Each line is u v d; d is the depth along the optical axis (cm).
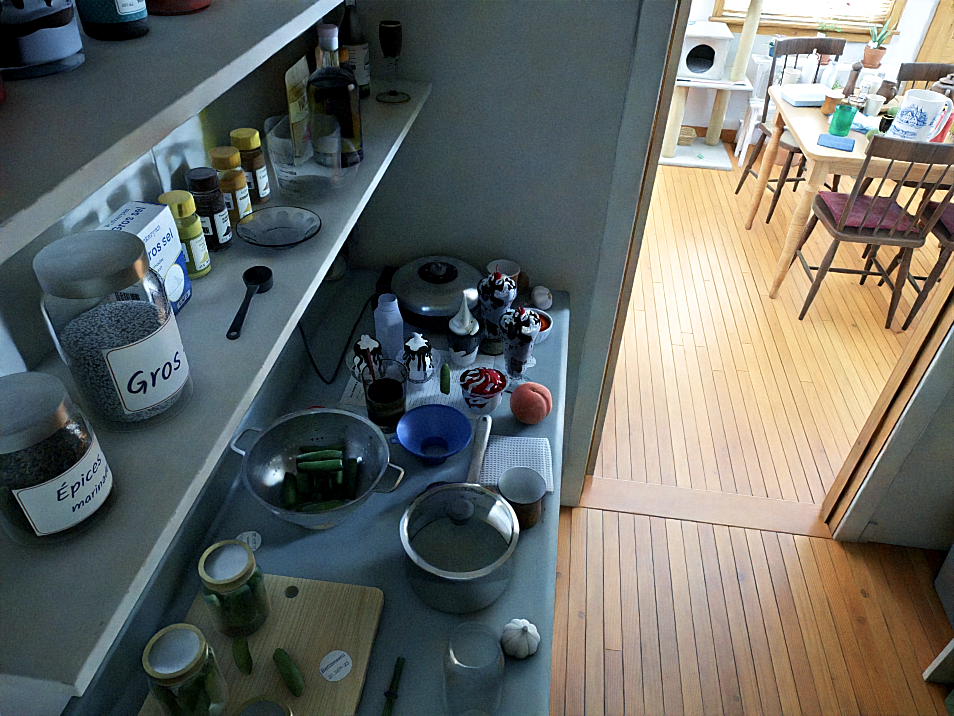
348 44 135.7
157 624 102.7
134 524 58.6
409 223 175.6
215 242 92.3
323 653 99.3
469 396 138.6
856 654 194.5
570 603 203.3
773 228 393.0
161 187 94.4
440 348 158.6
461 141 160.8
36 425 50.5
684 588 208.8
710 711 180.5
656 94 147.3
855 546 223.4
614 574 211.6
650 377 285.6
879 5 433.5
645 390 279.1
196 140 102.1
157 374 64.7
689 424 264.7
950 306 174.6
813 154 284.2
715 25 435.5
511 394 139.3
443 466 130.7
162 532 58.2
